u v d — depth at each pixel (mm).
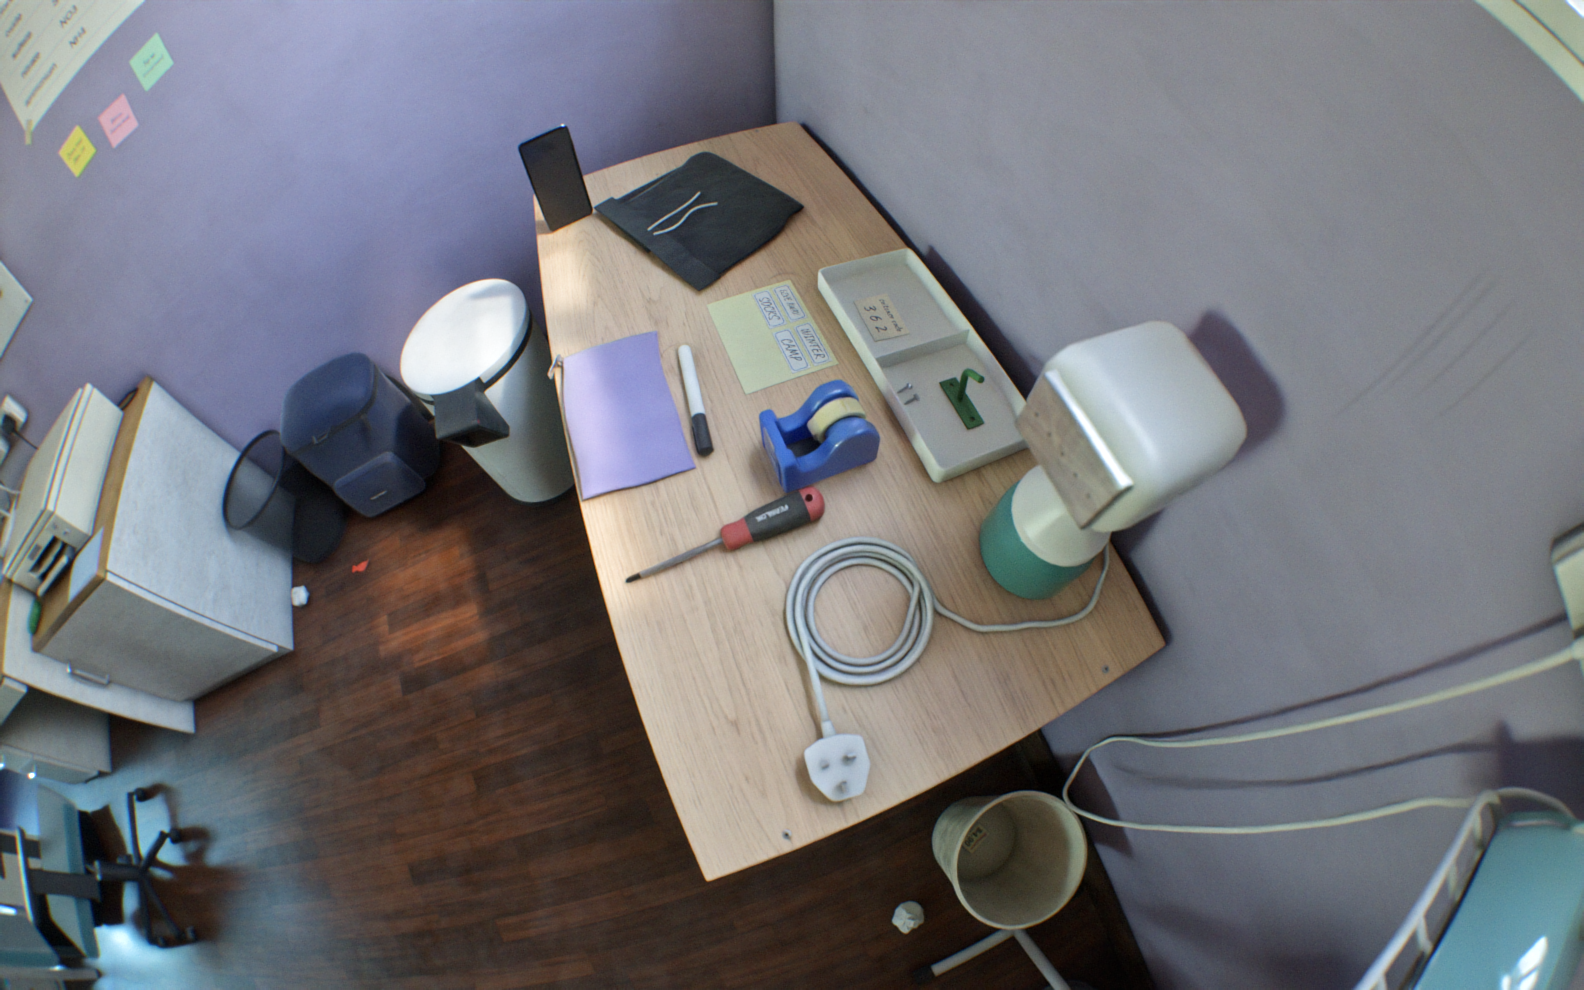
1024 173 444
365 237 726
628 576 492
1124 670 468
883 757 435
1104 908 771
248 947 556
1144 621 488
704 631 475
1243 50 192
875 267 654
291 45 347
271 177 499
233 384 737
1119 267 393
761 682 458
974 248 577
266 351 749
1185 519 426
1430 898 102
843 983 755
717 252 662
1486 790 120
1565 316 77
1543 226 72
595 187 748
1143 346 279
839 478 540
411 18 451
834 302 609
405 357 748
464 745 893
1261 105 205
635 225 675
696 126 904
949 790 912
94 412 394
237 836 690
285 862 701
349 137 552
